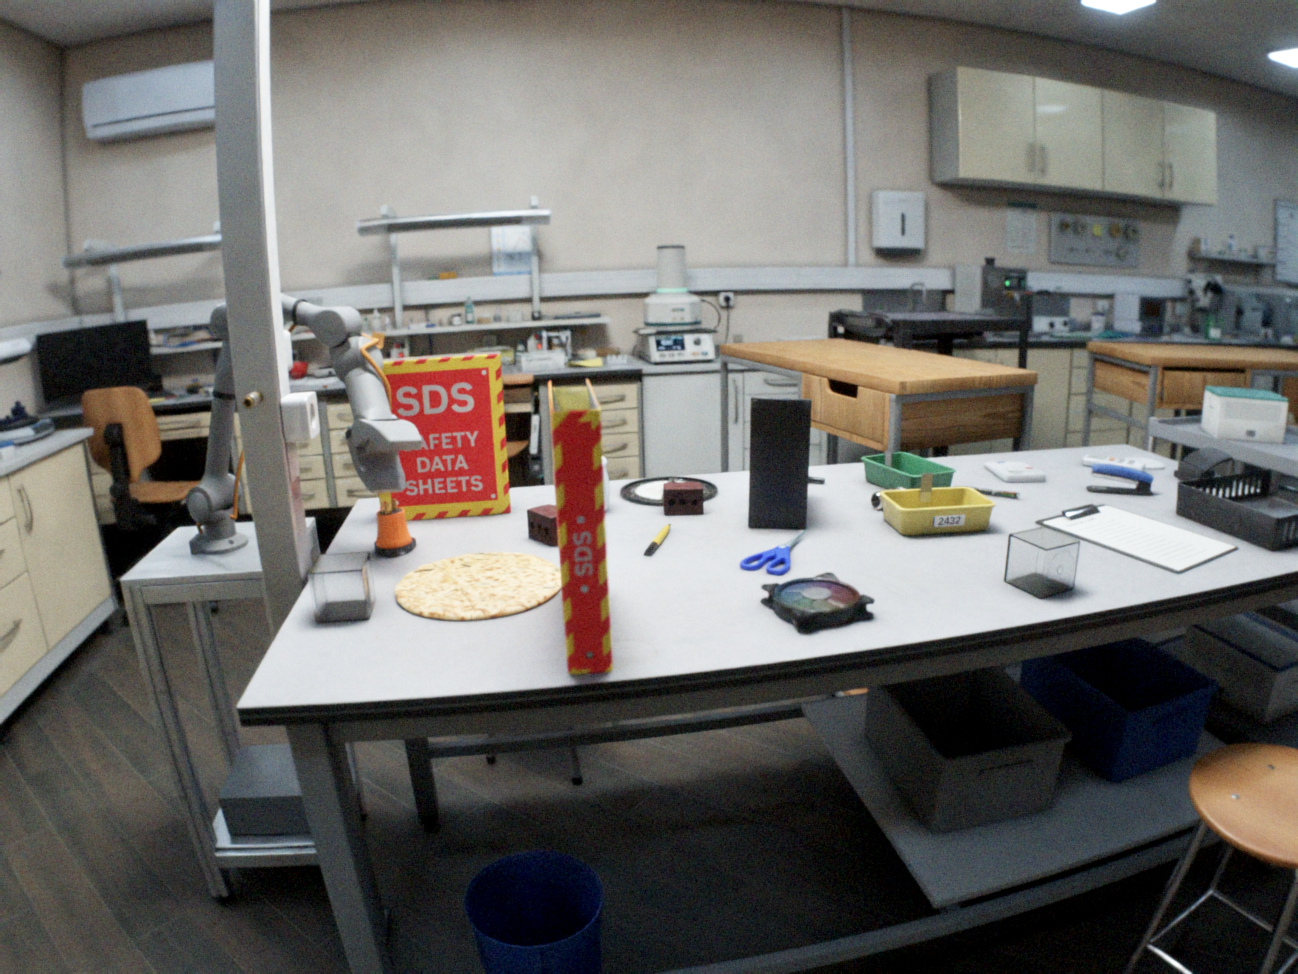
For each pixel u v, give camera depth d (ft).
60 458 8.346
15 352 8.177
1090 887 4.156
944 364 7.303
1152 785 4.815
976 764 4.534
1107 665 6.081
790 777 6.588
